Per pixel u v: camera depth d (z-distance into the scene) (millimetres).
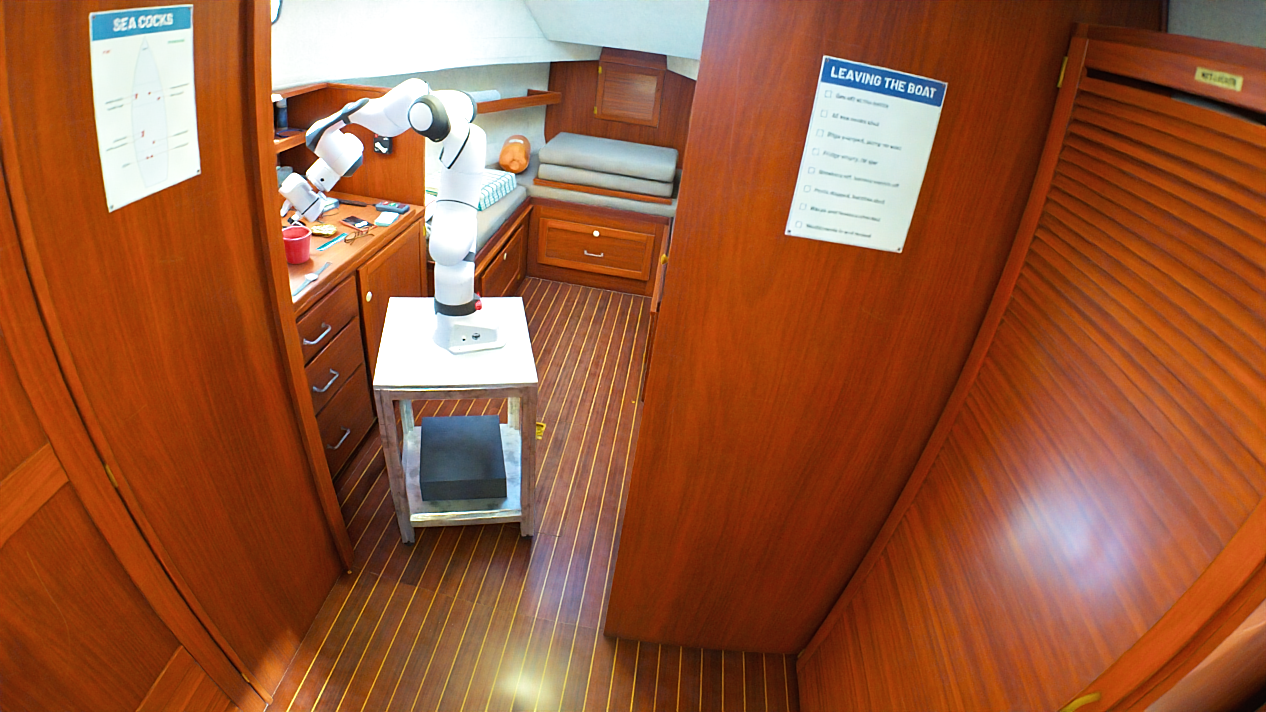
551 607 1476
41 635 388
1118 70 607
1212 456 371
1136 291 542
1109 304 592
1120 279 575
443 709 1097
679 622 1350
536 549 1676
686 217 930
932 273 928
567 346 2834
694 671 1322
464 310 1512
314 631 1204
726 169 897
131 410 678
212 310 889
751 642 1372
